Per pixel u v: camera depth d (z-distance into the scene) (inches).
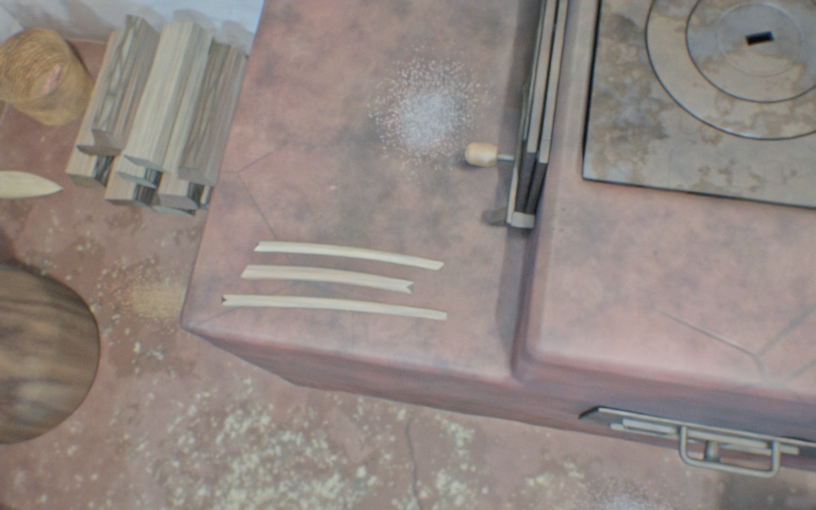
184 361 57.31
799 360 23.27
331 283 34.37
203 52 58.65
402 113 36.75
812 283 23.96
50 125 64.78
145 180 56.97
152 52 58.71
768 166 25.29
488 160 30.59
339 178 35.96
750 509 50.80
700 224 24.87
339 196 35.67
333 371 40.66
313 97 37.44
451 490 52.80
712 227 24.80
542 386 31.30
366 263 34.53
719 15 27.20
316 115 37.11
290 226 35.41
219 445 55.14
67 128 64.54
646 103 26.38
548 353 24.21
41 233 61.67
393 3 38.74
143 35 57.83
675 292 24.24
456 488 52.81
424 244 34.57
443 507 52.50
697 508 51.10
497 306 33.39
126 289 59.50
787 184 25.04
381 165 35.98
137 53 57.32
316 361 38.07
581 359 24.09
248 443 55.00
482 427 53.94
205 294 34.73
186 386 56.70
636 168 25.66
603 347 23.91
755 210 24.90
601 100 26.56
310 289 34.37
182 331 58.06
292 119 37.16
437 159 35.83
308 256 34.87
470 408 48.28
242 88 38.11
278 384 56.16
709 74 26.52
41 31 61.85
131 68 56.78
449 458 53.48
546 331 24.22
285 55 38.33
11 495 55.30
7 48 62.06
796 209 25.02
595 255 24.85
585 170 25.80
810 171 25.11
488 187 35.17
